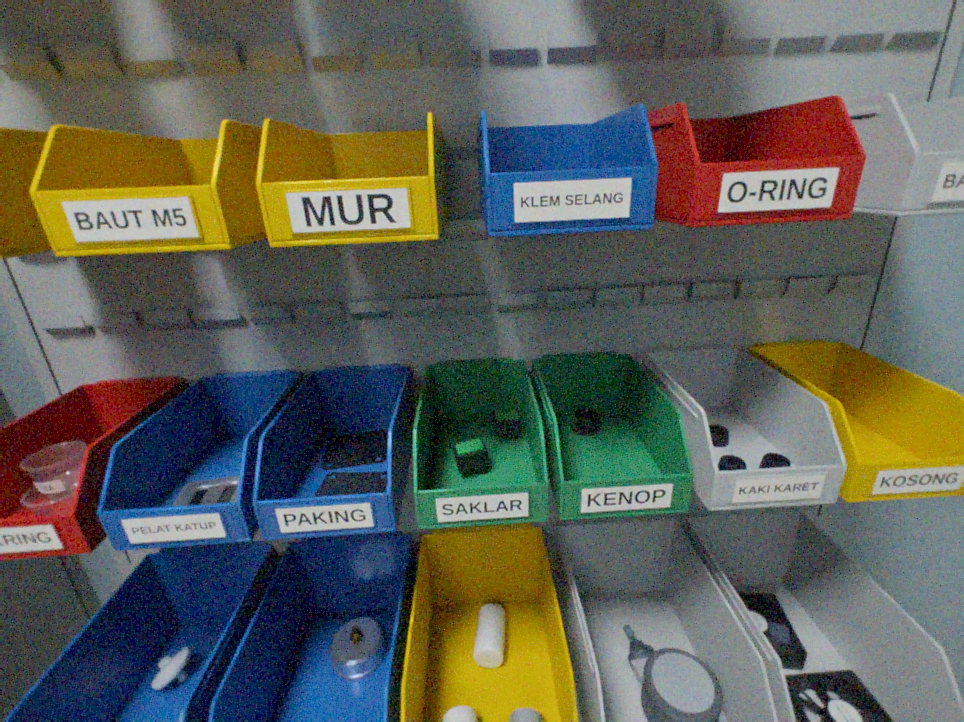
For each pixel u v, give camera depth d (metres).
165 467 0.417
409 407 0.468
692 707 0.443
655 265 0.475
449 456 0.453
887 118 0.301
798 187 0.285
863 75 0.423
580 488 0.357
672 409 0.384
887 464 0.363
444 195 0.384
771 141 0.363
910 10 0.407
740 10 0.400
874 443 0.446
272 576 0.559
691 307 0.493
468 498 0.355
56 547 0.353
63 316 0.457
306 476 0.433
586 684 0.448
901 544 0.642
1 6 0.376
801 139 0.331
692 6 0.397
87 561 0.587
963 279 0.509
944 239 0.492
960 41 0.417
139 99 0.403
